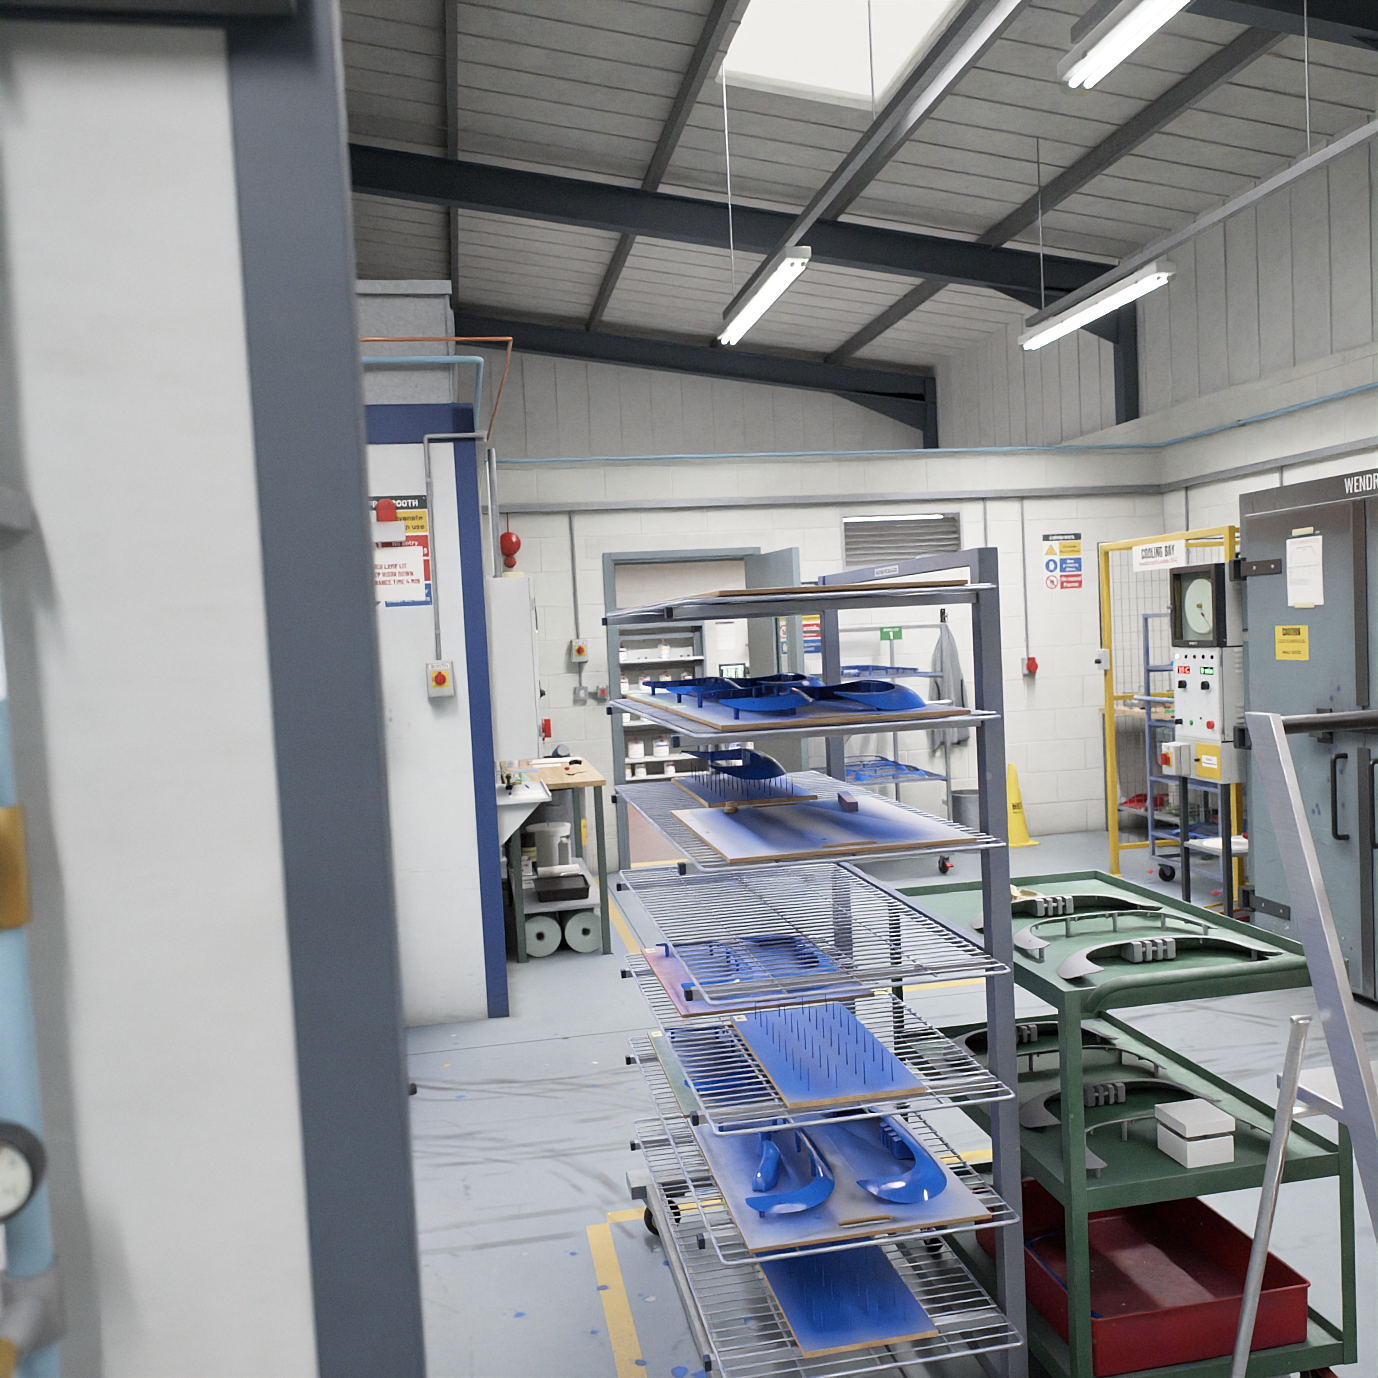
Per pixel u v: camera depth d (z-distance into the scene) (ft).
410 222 32.748
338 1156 2.383
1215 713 18.208
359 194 31.104
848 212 29.396
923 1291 9.530
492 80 24.168
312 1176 2.376
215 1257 2.358
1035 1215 9.420
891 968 7.234
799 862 6.724
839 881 9.556
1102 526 28.720
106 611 2.271
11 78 2.203
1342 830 15.760
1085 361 32.855
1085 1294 7.323
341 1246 2.392
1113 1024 10.387
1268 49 19.678
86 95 2.227
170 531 2.286
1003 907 7.310
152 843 2.304
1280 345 25.174
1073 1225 7.288
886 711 7.030
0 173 2.206
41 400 2.235
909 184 27.420
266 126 2.277
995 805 7.272
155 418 2.272
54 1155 2.296
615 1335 9.144
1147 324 29.867
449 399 16.518
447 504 16.573
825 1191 7.269
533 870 21.909
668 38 21.928
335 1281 2.392
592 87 24.003
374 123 26.699
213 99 2.267
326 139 2.297
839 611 27.620
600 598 26.605
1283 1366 7.609
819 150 25.967
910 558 28.196
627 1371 8.690
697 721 7.372
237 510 2.306
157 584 2.285
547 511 26.250
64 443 2.245
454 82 23.380
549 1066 14.950
